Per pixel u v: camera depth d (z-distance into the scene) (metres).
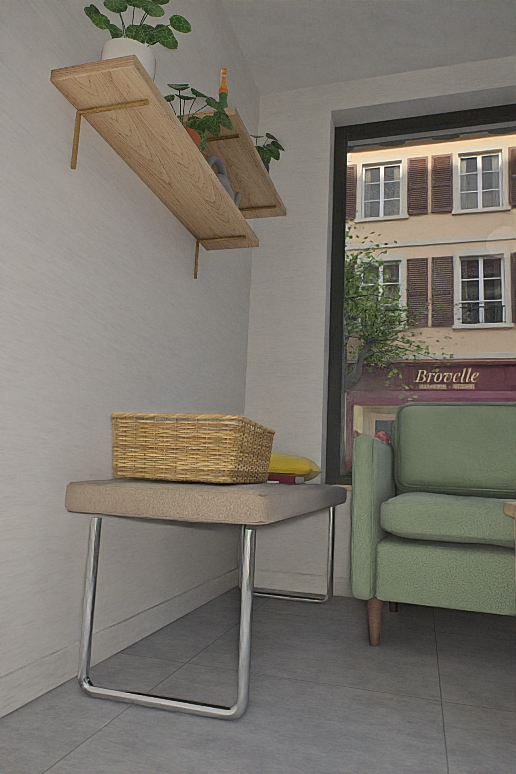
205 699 1.171
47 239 1.184
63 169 1.236
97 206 1.366
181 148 1.415
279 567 2.354
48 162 1.186
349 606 2.087
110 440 1.425
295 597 2.120
